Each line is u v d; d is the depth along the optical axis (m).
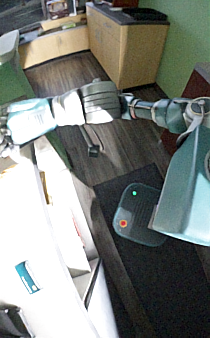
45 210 0.374
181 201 0.213
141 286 0.981
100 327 0.300
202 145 0.230
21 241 0.324
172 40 1.104
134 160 1.394
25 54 1.691
